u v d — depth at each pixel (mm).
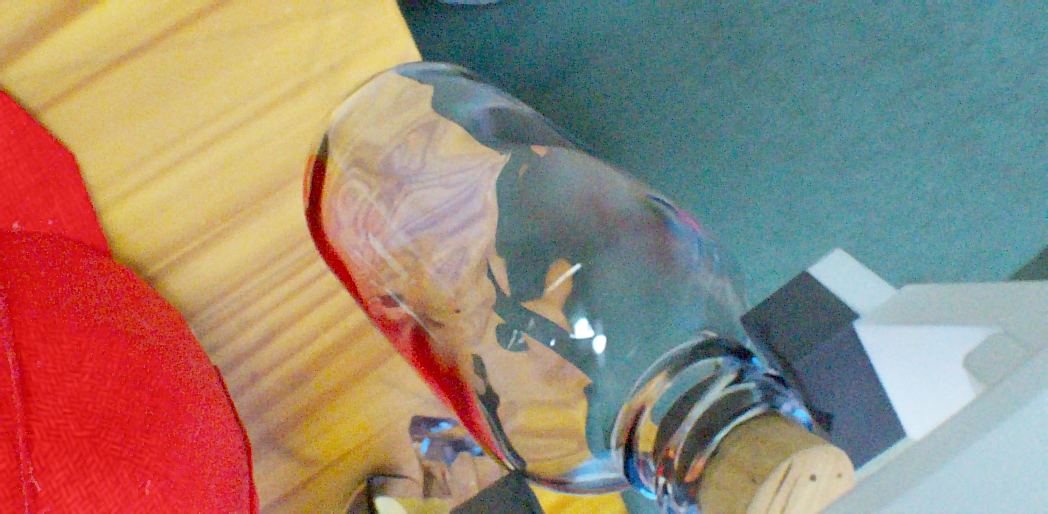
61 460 298
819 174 724
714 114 798
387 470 476
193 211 386
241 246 400
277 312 418
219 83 370
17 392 294
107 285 349
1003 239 638
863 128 739
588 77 876
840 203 700
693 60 849
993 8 781
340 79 389
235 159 385
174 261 391
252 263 405
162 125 367
